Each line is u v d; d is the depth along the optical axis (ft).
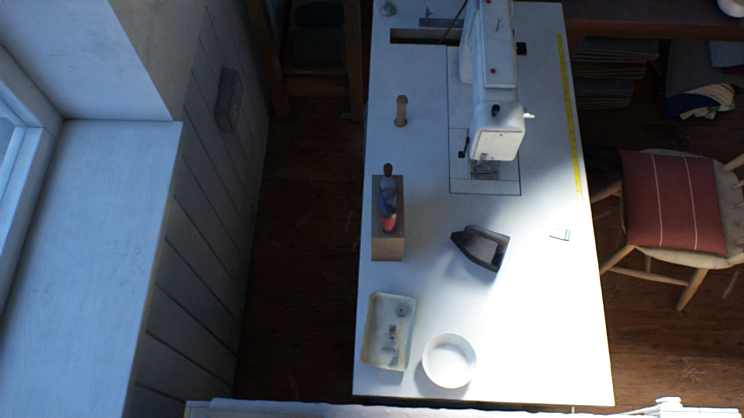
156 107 4.303
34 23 3.521
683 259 5.637
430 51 5.413
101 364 3.666
